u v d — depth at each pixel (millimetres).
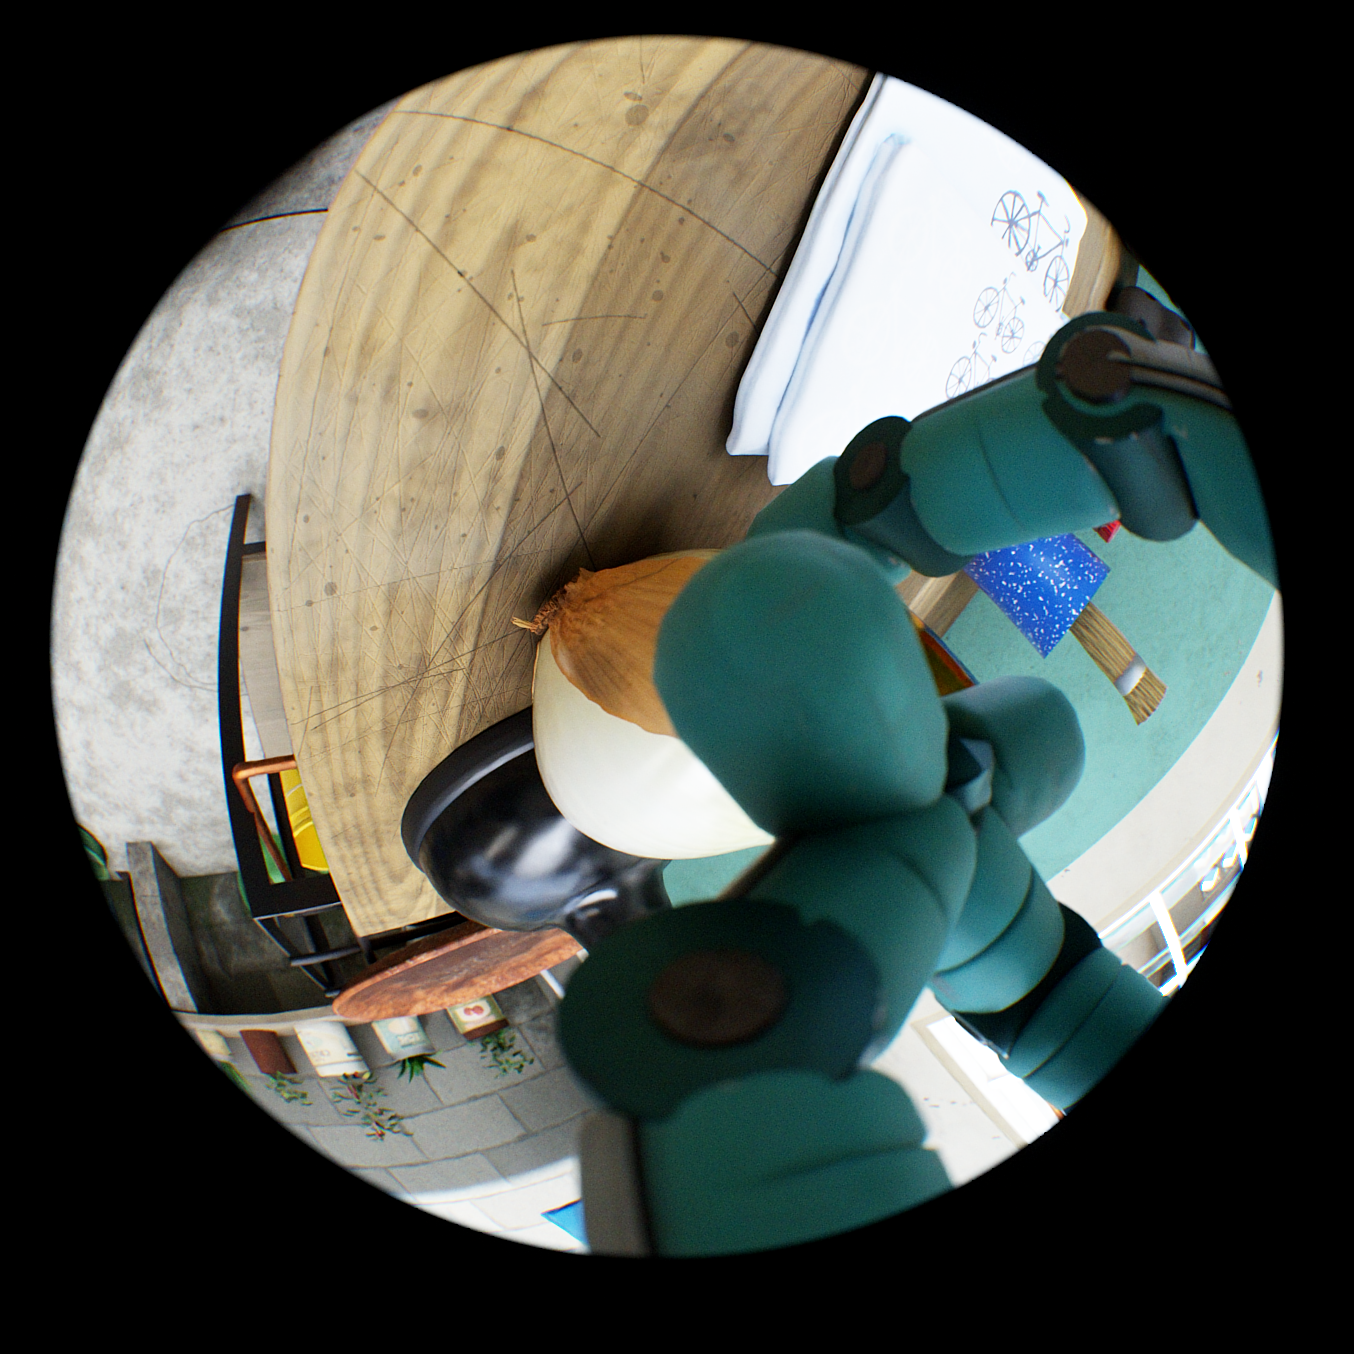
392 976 443
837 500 65
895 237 76
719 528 151
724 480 137
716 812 95
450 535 101
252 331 446
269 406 562
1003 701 52
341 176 329
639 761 92
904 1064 492
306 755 116
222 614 466
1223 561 214
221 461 557
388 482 84
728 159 64
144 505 470
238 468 591
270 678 696
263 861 318
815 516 67
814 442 117
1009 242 104
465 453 90
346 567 90
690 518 140
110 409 279
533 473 102
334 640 100
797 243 88
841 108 54
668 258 79
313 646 97
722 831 99
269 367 515
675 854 106
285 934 385
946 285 98
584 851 152
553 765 105
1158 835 278
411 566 100
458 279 63
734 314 97
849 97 51
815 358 99
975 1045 442
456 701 139
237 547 549
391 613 105
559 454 102
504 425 90
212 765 915
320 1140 555
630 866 168
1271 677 159
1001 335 130
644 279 81
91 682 500
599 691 96
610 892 165
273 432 63
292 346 54
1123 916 317
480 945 506
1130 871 300
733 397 116
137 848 770
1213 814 220
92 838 567
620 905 164
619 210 66
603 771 95
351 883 176
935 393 131
